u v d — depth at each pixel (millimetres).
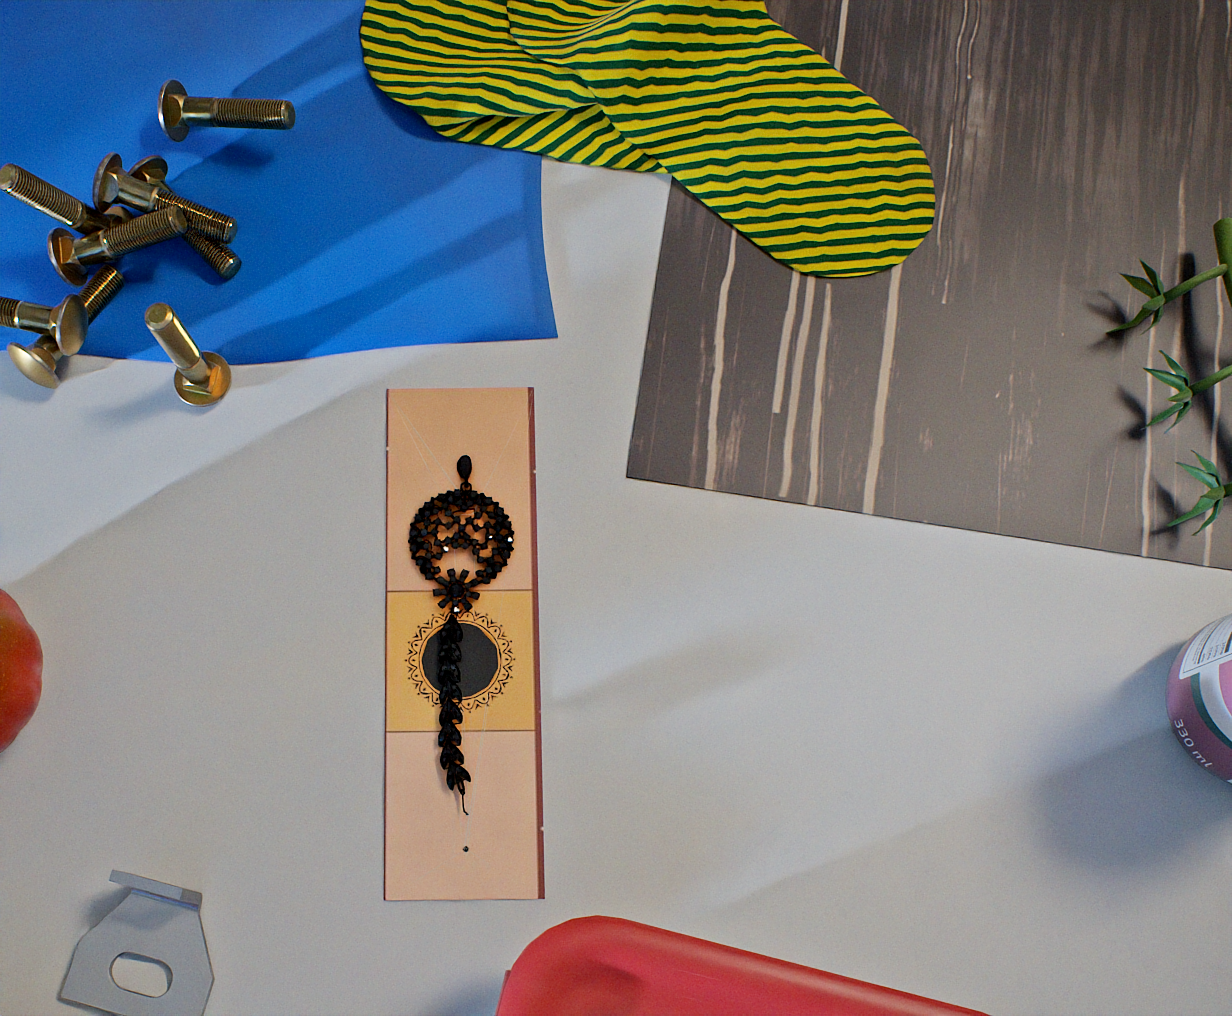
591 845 444
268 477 475
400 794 447
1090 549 466
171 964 432
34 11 519
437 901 440
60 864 444
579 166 502
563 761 450
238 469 475
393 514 470
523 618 461
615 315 488
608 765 450
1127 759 449
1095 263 490
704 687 456
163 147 505
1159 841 442
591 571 466
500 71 495
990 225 494
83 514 472
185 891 411
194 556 468
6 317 463
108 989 430
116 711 455
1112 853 441
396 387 482
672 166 496
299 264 492
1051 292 487
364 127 506
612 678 457
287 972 435
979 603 462
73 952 437
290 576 466
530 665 457
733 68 505
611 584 464
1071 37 512
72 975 431
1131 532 466
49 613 464
